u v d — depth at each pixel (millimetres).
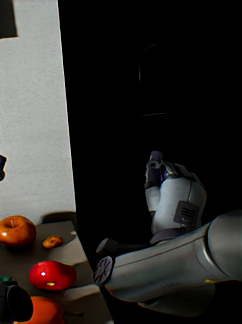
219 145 1994
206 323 1543
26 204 986
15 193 967
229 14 1710
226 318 1556
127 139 2532
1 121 882
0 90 851
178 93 2468
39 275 779
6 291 456
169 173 740
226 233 415
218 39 1833
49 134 913
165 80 3050
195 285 479
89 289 812
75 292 806
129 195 2321
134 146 2457
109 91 3089
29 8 788
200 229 460
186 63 2805
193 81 2759
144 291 528
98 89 3129
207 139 2488
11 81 847
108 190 2370
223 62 1832
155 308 575
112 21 2778
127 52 3217
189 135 2269
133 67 2641
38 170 949
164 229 676
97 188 2391
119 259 574
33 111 883
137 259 535
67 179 972
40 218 1011
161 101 2379
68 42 919
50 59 839
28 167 941
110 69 3102
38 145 921
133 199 2287
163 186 722
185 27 2717
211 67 2506
